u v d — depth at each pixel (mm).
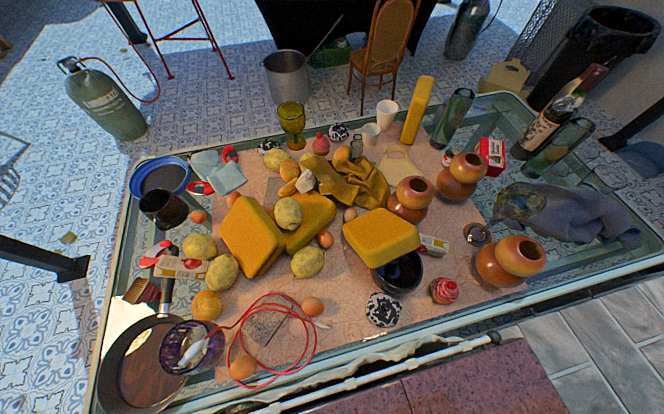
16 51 2695
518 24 2928
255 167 821
